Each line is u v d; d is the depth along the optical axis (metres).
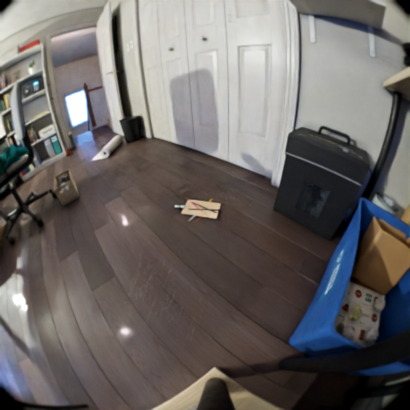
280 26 0.463
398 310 0.196
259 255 0.635
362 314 0.281
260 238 0.701
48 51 0.992
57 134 1.640
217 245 0.690
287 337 0.371
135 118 1.713
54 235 0.740
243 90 0.850
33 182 1.380
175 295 0.526
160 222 0.810
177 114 1.386
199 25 0.727
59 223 0.820
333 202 0.557
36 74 1.006
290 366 0.242
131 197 0.984
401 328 0.128
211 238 0.721
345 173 0.467
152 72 1.308
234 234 0.730
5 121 0.970
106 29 1.104
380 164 0.416
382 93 0.310
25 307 0.364
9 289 0.395
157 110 1.572
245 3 0.460
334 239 0.642
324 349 0.211
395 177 0.415
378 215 0.377
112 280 0.563
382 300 0.260
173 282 0.567
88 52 2.982
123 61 1.495
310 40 0.406
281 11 0.394
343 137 0.563
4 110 0.837
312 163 0.556
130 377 0.281
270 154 0.954
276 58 0.601
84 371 0.252
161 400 0.228
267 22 0.486
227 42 0.707
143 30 1.035
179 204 0.909
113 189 1.071
